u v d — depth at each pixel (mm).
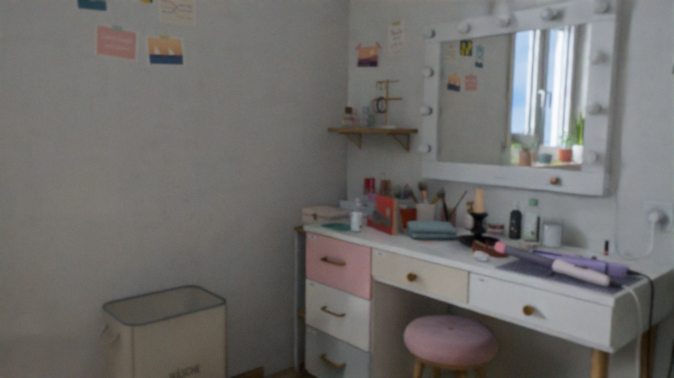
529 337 2021
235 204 2285
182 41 2057
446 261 1655
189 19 2068
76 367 1906
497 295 1538
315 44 2499
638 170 1701
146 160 2006
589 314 1345
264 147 2358
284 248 2486
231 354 2342
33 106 1739
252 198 2341
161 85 2018
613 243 1772
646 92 1669
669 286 1589
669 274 1565
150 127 2005
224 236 2263
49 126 1776
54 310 1839
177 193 2102
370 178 2370
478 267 1569
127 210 1975
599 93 1730
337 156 2658
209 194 2197
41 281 1803
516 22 1926
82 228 1875
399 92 2418
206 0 2110
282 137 2420
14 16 1682
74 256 1866
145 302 2024
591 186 1768
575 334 1376
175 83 2055
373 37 2515
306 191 2544
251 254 2364
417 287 1760
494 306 1548
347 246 2002
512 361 2082
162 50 2008
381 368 2009
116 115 1917
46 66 1754
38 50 1734
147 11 1958
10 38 1680
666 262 1660
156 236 2060
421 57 2312
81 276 1888
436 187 2298
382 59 2482
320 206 2490
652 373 1642
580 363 1882
